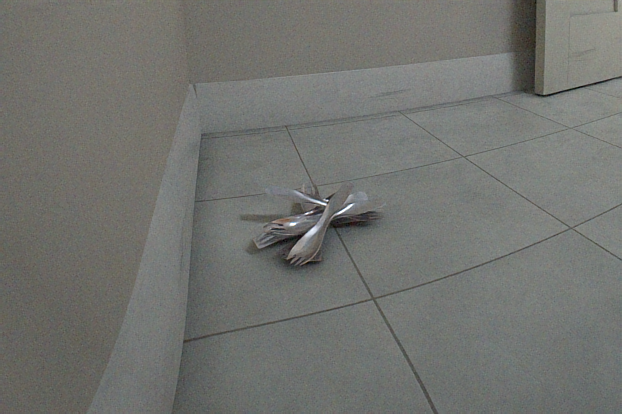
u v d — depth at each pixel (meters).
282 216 0.595
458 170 0.752
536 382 0.296
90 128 0.239
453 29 1.193
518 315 0.376
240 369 0.312
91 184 0.225
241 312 0.384
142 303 0.262
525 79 1.291
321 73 1.053
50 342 0.157
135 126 0.365
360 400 0.287
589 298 0.387
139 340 0.237
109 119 0.284
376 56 1.109
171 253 0.365
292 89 1.016
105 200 0.245
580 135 0.877
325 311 0.394
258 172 0.745
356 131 0.972
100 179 0.243
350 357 0.331
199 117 0.930
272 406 0.281
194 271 0.445
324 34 1.051
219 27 0.952
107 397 0.193
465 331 0.360
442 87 1.175
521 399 0.282
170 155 0.529
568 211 0.576
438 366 0.319
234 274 0.448
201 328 0.356
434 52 1.174
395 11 1.121
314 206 0.603
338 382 0.303
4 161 0.138
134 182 0.328
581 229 0.524
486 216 0.587
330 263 0.483
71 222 0.187
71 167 0.199
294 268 0.469
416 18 1.146
